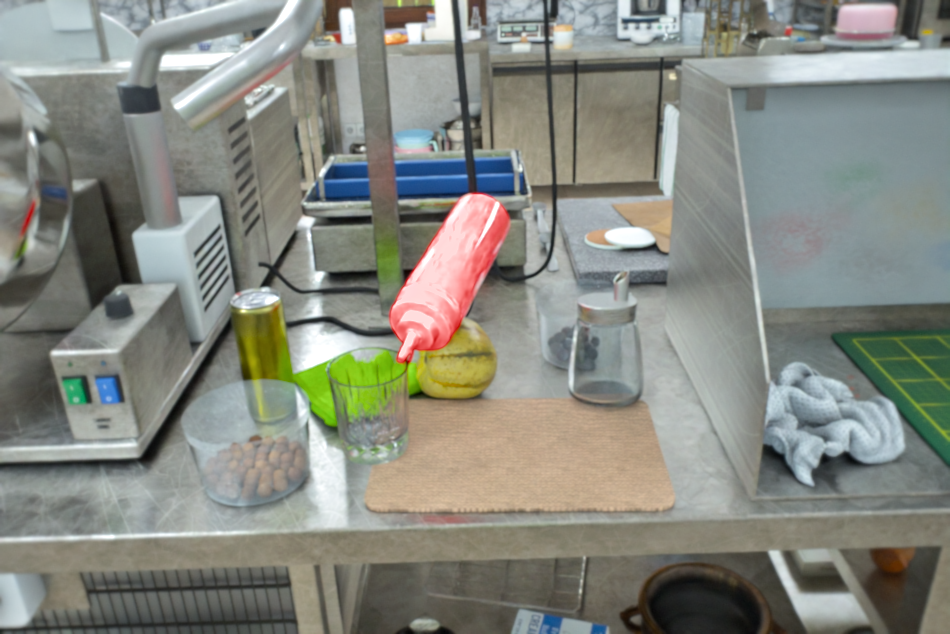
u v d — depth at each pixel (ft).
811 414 2.556
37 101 2.674
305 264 4.213
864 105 2.941
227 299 3.498
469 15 15.427
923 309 3.327
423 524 2.290
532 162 14.294
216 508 2.389
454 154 4.680
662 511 2.305
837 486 2.357
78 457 2.568
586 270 3.806
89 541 2.294
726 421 2.536
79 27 3.634
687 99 2.871
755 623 3.328
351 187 4.077
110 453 2.562
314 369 3.103
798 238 3.153
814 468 2.439
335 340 3.384
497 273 3.880
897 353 3.056
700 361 2.817
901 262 3.196
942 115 2.957
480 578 3.787
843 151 3.011
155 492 2.471
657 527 2.283
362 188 4.079
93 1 3.351
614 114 13.952
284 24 2.001
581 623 3.208
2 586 2.575
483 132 14.017
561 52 13.483
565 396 2.904
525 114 13.944
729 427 2.507
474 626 3.522
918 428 2.595
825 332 3.260
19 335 3.322
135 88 2.812
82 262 3.235
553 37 14.606
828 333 3.251
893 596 3.769
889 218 3.120
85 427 2.559
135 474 2.560
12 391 2.892
